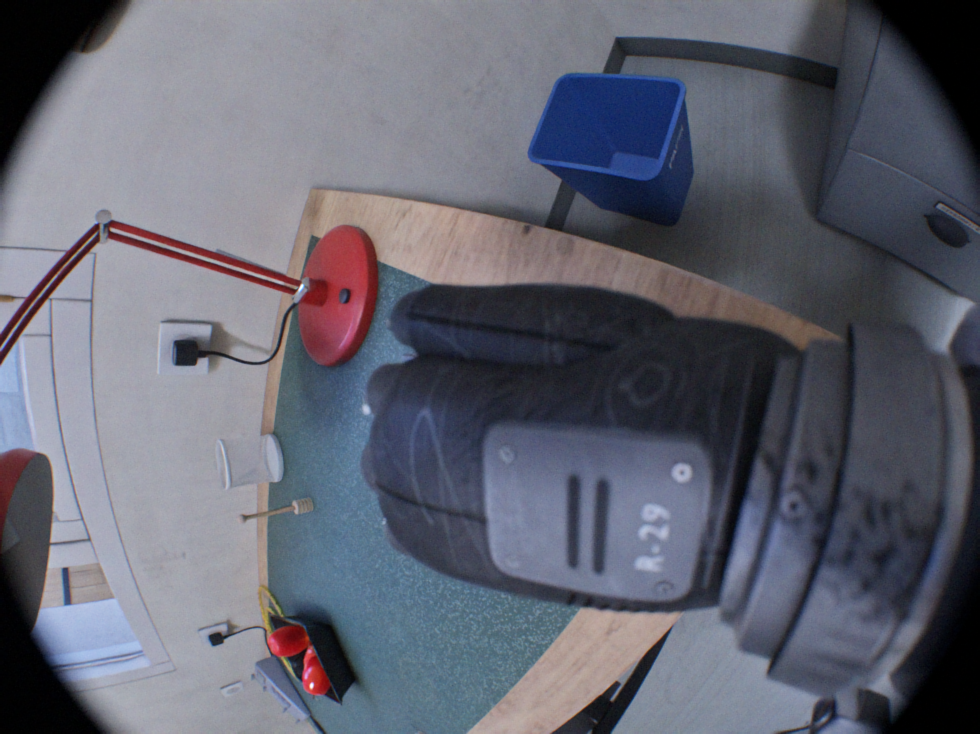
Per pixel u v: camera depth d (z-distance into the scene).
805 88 0.570
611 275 0.216
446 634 0.304
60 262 0.152
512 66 0.633
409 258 0.328
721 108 0.730
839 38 0.360
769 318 0.161
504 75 0.633
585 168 0.644
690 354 0.055
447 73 0.544
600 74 0.608
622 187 0.686
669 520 0.051
